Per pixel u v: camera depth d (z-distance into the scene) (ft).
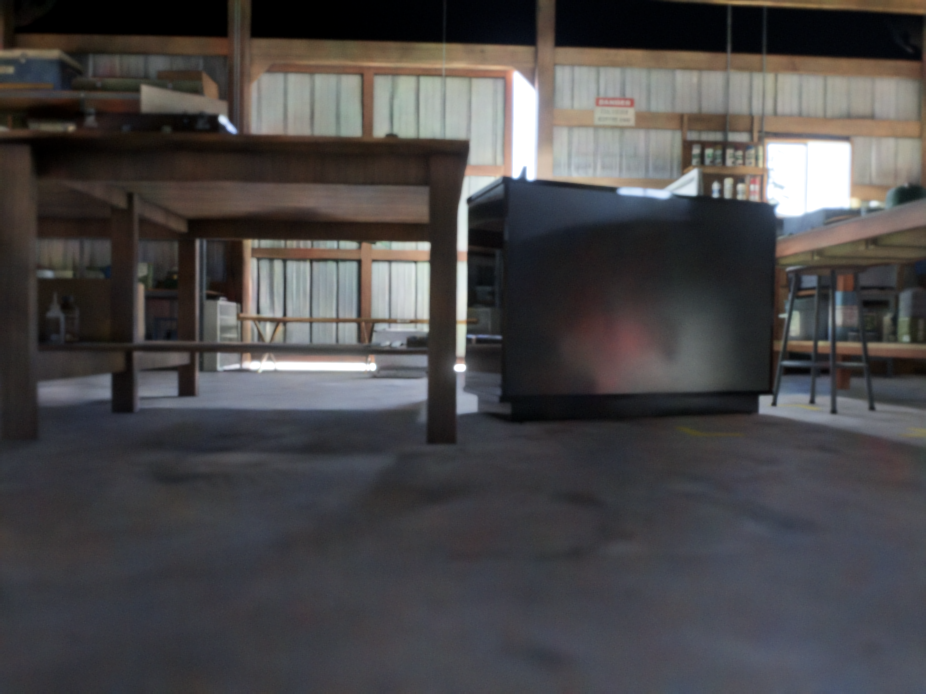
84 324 7.844
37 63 15.414
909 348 8.669
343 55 17.311
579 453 5.548
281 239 9.615
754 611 2.397
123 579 2.621
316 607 2.391
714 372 8.042
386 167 5.933
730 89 17.880
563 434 6.581
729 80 17.872
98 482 4.258
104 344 6.976
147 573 2.691
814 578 2.728
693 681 1.906
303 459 5.133
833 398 8.599
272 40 17.223
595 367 7.485
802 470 4.938
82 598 2.426
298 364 17.772
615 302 7.544
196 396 9.769
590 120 17.628
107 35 17.166
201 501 3.835
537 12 17.193
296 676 1.908
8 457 5.012
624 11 17.757
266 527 3.352
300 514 3.600
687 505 3.892
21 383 5.740
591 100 17.737
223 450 5.460
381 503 3.856
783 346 9.349
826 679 1.918
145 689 1.820
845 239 9.891
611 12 17.684
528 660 2.023
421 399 9.791
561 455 5.448
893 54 18.035
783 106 17.960
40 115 16.761
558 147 17.741
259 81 17.673
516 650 2.086
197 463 4.916
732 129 17.792
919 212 8.334
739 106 17.905
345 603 2.431
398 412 8.189
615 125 17.653
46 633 2.140
